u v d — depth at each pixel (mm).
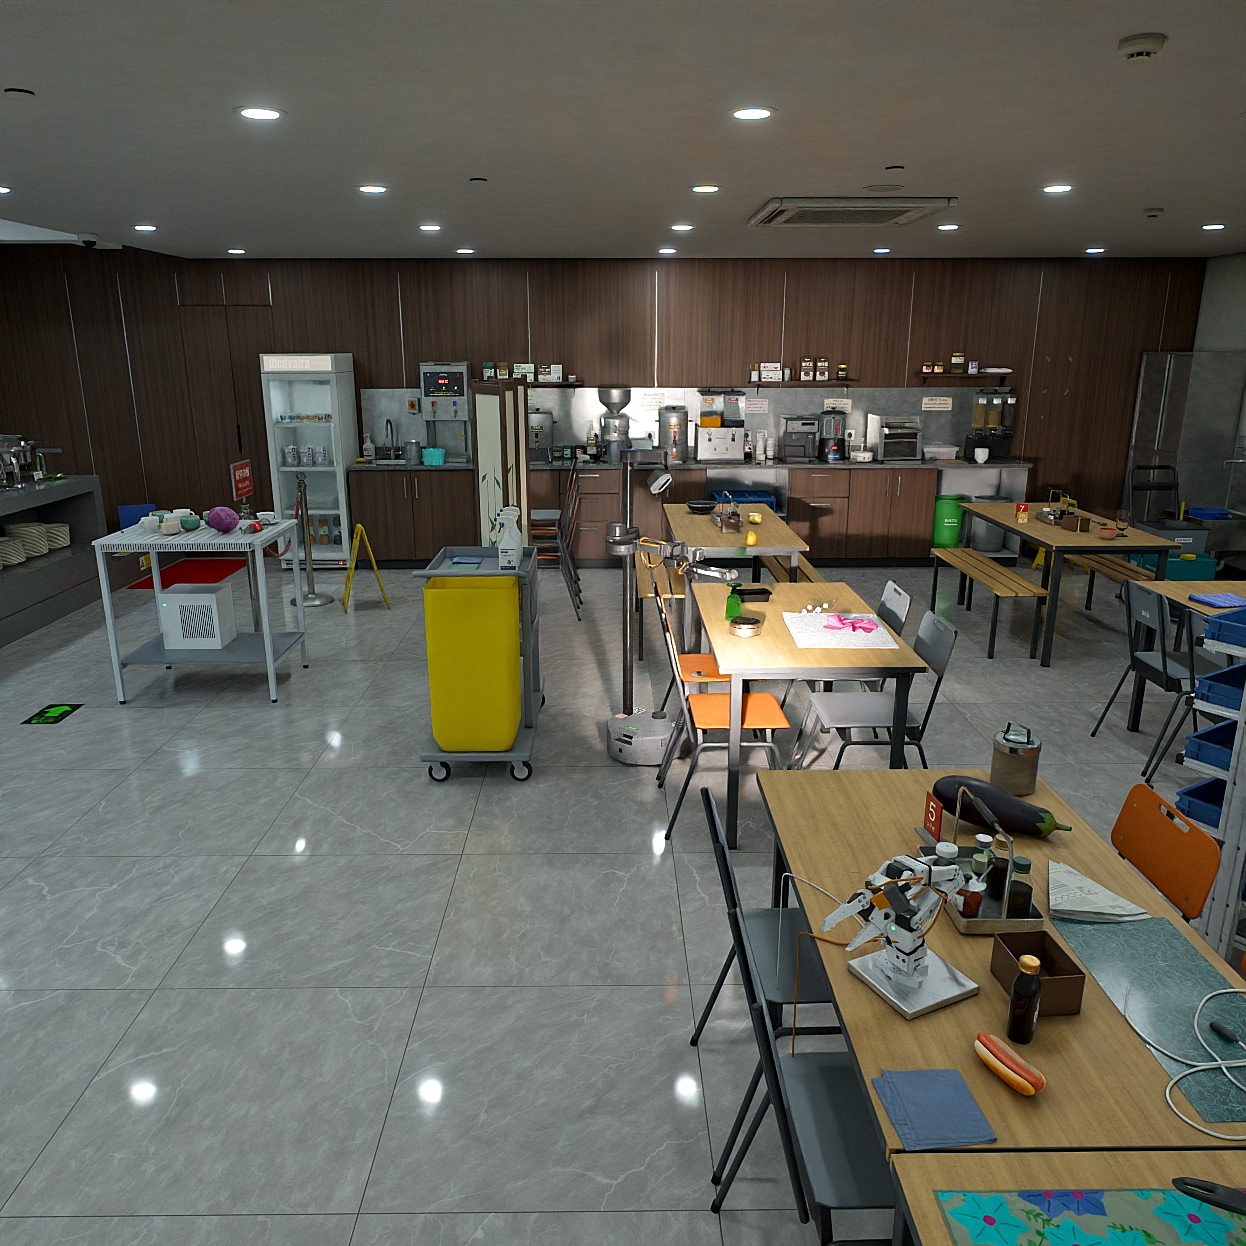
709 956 3084
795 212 5214
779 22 2283
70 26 2302
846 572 8323
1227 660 3755
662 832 3872
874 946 1862
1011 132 3463
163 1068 2609
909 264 8342
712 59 2576
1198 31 2355
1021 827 2258
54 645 6323
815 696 4075
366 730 4910
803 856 2191
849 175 4327
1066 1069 1544
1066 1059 1566
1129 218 5805
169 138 3535
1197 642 2836
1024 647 6241
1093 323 8489
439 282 8346
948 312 8453
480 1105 2480
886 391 8622
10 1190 2232
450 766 4486
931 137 3544
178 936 3194
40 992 2918
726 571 4147
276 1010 2837
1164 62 2612
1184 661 4522
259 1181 2255
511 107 3088
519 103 3038
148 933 3211
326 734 4860
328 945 3145
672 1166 2294
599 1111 2460
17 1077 2578
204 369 8523
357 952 3108
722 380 8591
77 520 7440
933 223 6023
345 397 8238
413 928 3236
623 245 7292
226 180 4425
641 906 3361
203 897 3421
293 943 3156
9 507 6340
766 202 5132
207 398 8591
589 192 4789
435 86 2838
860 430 8713
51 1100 2499
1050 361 8574
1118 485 8879
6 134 3464
